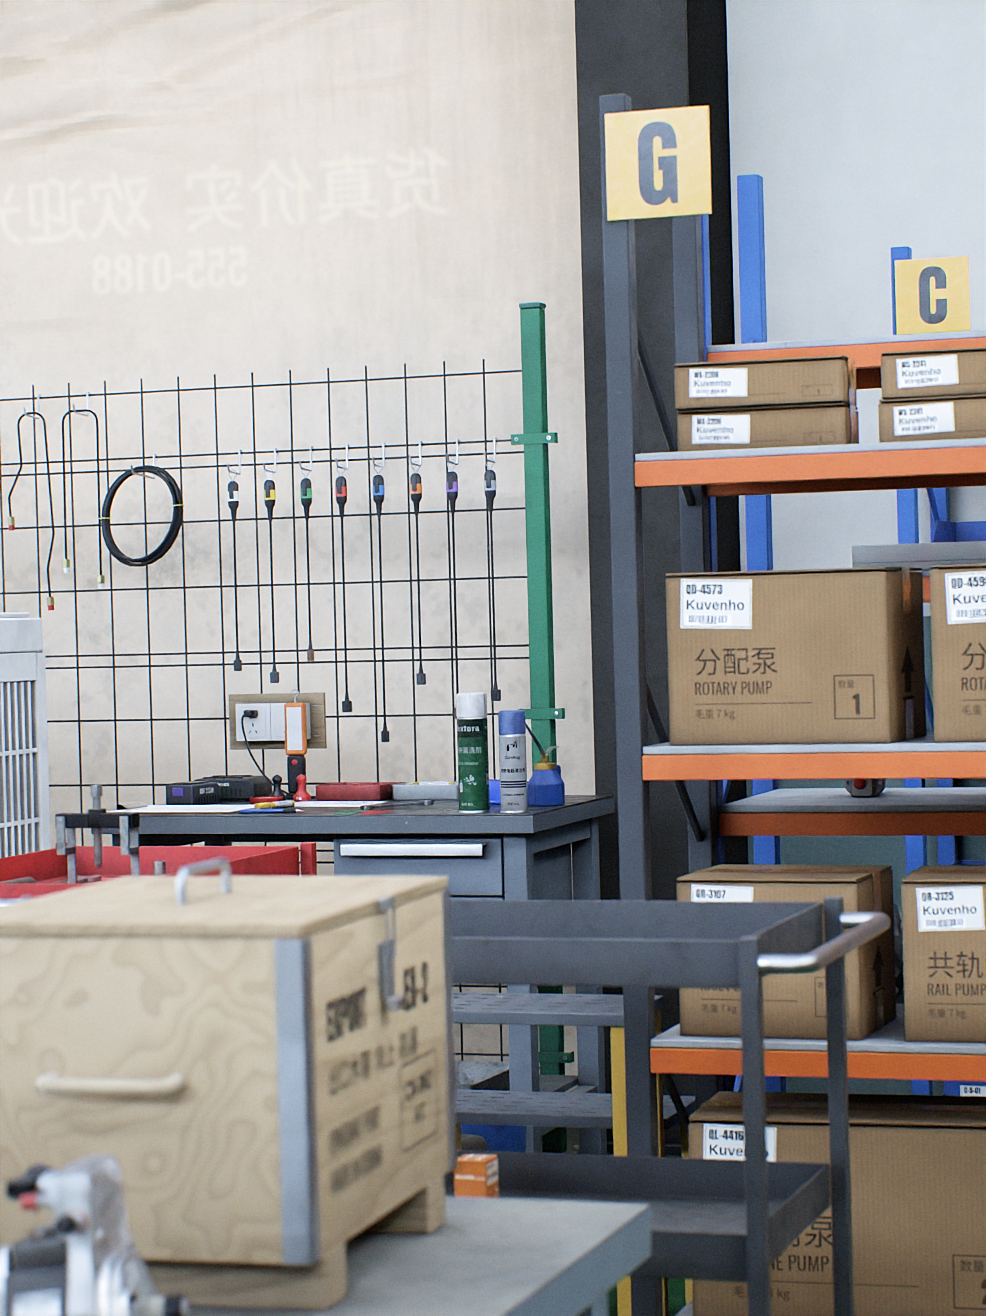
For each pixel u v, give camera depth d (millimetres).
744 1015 3245
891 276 6224
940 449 4169
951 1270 4238
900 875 6704
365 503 7135
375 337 7113
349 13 7114
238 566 7246
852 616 4232
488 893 5945
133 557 7337
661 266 6500
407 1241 2864
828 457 4222
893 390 4270
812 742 4258
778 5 6759
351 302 7132
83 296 7357
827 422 4326
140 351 7317
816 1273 4293
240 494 7241
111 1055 2590
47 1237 2294
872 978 4331
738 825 4747
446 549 7070
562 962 3336
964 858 6655
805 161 6745
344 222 7134
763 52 6773
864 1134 4270
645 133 4295
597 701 6566
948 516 6623
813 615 4254
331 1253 2599
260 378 7216
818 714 4253
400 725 7118
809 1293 4296
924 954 4223
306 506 6648
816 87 6734
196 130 7250
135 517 7334
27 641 6063
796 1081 6791
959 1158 4233
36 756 6105
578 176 6943
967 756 4164
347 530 7152
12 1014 2616
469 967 3372
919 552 4759
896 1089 6716
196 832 6110
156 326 7298
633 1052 4333
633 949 3308
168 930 2574
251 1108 2555
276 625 7217
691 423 4388
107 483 6856
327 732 7178
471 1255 2793
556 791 6104
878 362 4659
